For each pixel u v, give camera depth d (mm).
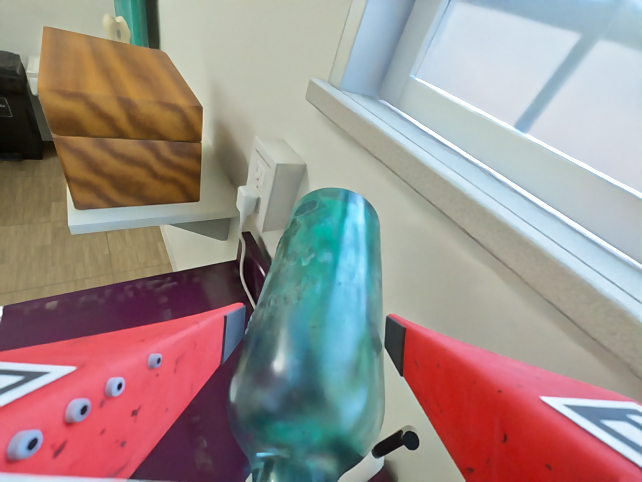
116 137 367
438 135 283
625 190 172
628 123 172
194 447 313
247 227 555
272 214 384
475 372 54
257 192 382
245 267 497
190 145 423
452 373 61
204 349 78
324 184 331
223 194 540
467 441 53
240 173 540
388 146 223
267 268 450
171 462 298
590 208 186
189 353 69
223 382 371
